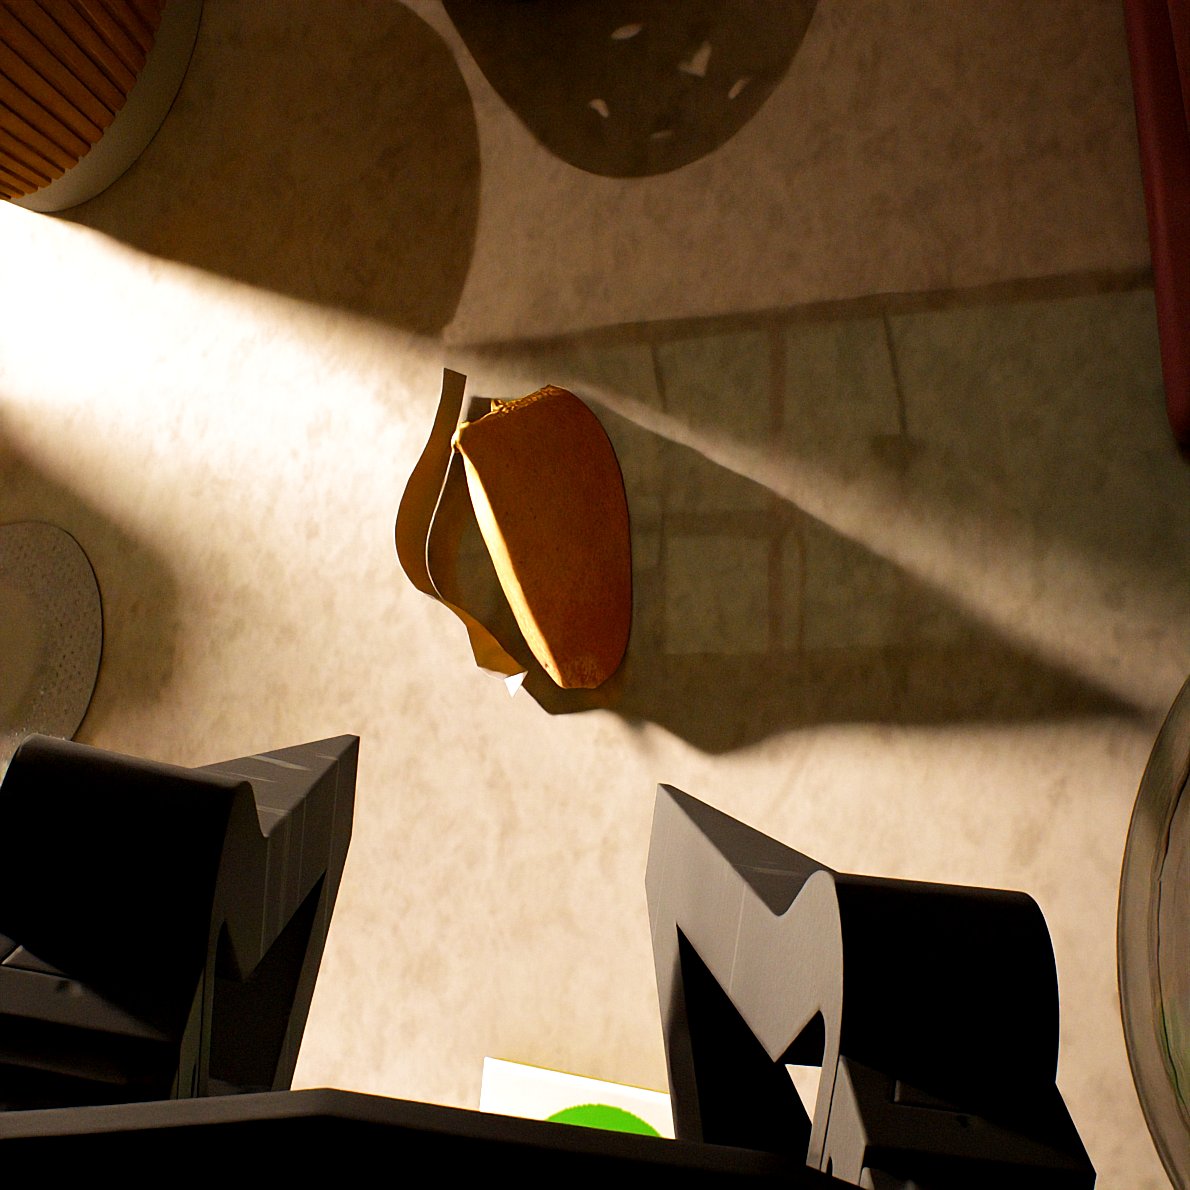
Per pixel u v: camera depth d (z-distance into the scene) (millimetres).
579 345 353
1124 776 301
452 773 350
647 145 353
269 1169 109
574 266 356
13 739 392
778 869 191
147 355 394
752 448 336
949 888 160
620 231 353
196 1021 145
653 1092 318
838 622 324
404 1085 344
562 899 337
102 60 373
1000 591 314
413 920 349
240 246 388
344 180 380
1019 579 313
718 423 339
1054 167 321
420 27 378
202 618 378
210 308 389
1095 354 313
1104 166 317
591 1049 331
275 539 374
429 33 377
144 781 152
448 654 354
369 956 351
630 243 352
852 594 324
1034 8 326
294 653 368
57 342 405
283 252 384
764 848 200
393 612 360
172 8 391
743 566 333
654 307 348
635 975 329
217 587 378
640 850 333
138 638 384
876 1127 142
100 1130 108
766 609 330
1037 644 310
